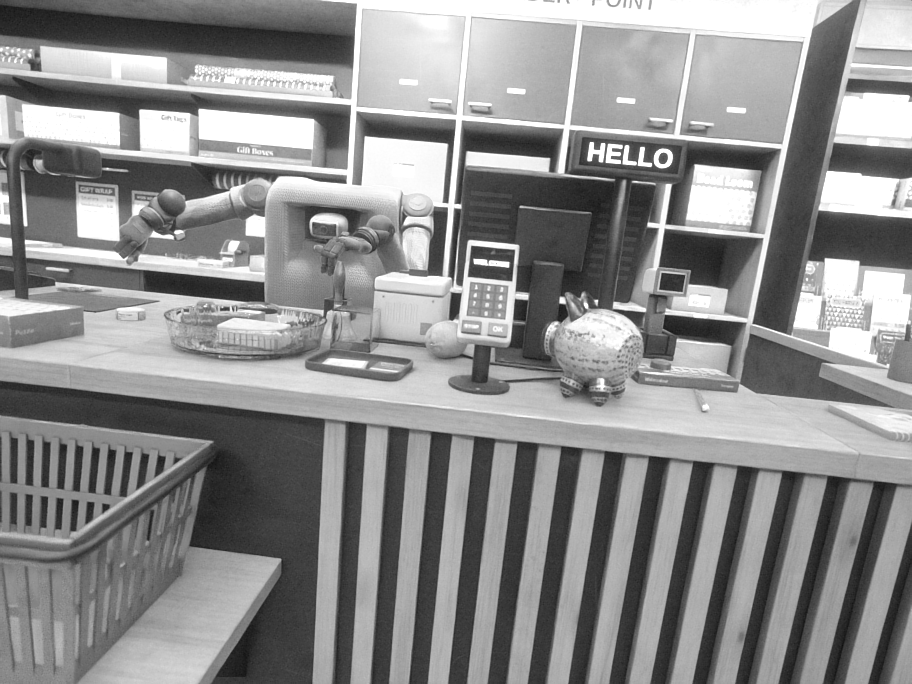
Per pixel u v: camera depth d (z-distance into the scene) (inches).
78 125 106.39
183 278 118.49
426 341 41.07
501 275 33.71
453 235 104.58
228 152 105.11
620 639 33.64
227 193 68.88
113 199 118.65
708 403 36.10
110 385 31.05
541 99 94.12
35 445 31.43
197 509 33.91
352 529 33.45
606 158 36.07
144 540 26.54
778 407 36.81
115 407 33.00
